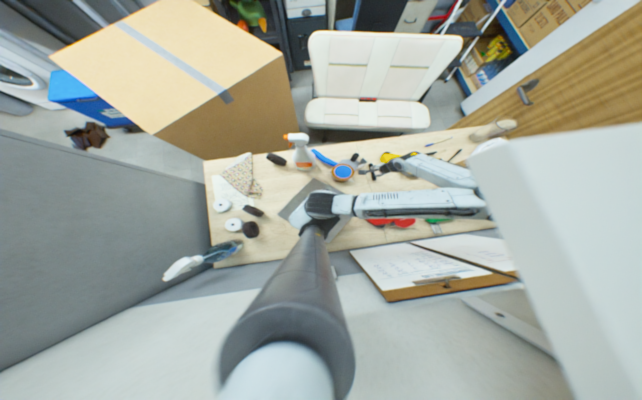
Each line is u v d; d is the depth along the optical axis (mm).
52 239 280
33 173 277
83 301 298
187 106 727
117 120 1507
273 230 630
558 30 1007
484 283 247
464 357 149
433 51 1096
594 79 527
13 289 236
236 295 350
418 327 192
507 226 61
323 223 436
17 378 200
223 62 778
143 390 161
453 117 1754
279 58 798
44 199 282
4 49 1189
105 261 340
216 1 1027
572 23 954
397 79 1271
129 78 758
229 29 822
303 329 54
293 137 424
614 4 826
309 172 680
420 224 635
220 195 659
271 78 860
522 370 132
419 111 1387
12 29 1241
